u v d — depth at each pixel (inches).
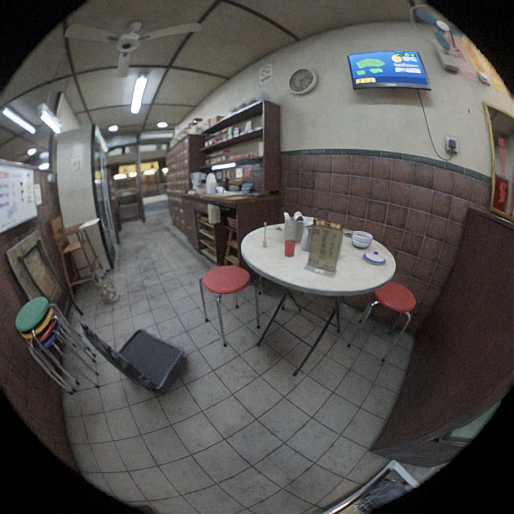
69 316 35.17
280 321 48.50
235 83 64.26
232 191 73.81
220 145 79.64
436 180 23.68
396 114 25.53
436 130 18.75
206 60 45.79
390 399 18.49
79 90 27.33
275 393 27.00
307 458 11.44
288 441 15.85
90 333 18.23
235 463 11.24
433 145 20.23
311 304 55.08
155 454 9.23
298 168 55.41
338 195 47.23
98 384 19.19
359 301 48.66
